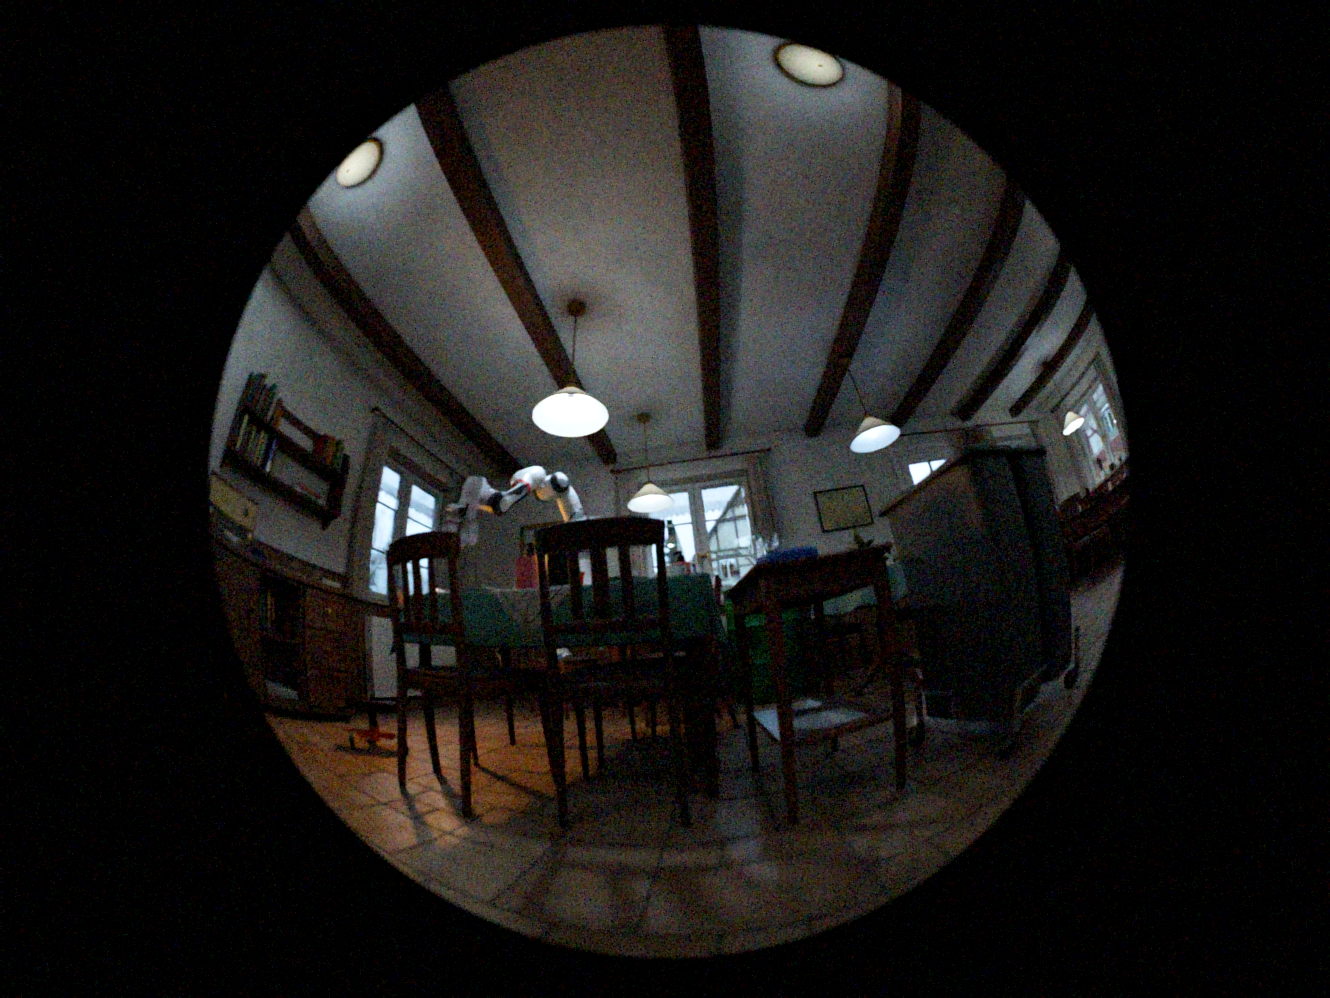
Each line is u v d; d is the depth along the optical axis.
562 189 1.478
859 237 1.820
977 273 1.868
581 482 4.070
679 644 3.227
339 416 2.062
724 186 1.555
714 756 0.999
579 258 1.915
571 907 0.359
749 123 1.188
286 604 1.275
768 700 2.378
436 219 1.428
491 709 2.712
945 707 0.832
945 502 0.903
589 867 0.539
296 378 1.576
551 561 1.431
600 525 1.079
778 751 1.314
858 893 0.289
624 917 0.340
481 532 3.990
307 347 1.645
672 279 2.146
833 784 0.856
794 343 2.767
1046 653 0.645
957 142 0.894
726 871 0.504
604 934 0.271
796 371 3.099
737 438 4.055
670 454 4.072
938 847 0.313
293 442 1.462
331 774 0.590
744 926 0.284
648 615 1.133
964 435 3.628
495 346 2.455
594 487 4.030
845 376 3.187
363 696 1.825
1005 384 3.248
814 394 3.437
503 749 1.535
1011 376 3.088
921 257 1.886
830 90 0.902
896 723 0.750
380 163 0.913
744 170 1.459
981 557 0.763
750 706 1.236
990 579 0.726
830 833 0.572
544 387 2.978
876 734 1.194
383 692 1.939
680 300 2.314
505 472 3.990
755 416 3.733
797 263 2.051
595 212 1.646
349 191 0.955
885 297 2.280
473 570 3.793
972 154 0.919
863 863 0.395
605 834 0.723
